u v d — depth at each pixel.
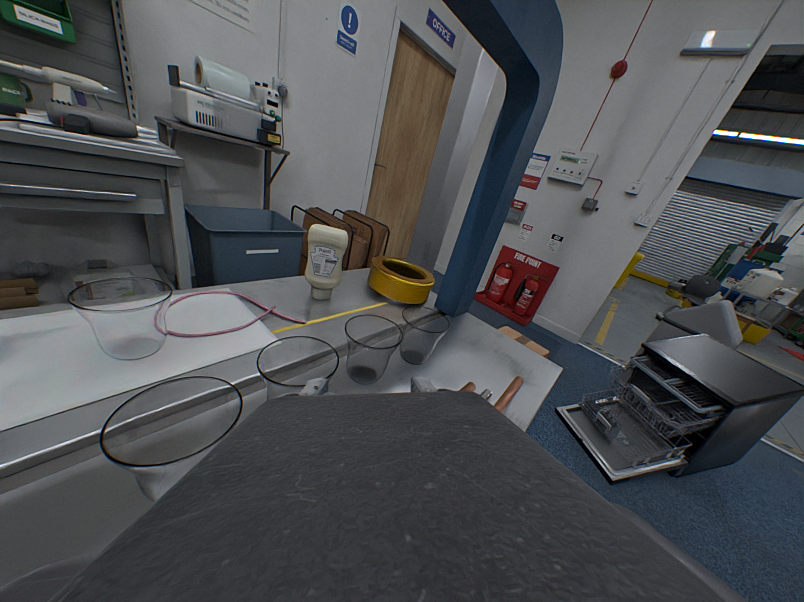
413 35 2.170
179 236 1.092
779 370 3.567
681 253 7.065
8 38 0.992
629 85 2.063
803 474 1.761
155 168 0.956
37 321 0.333
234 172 1.713
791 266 6.043
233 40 1.437
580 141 2.314
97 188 0.891
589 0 2.118
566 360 2.283
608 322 3.465
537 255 2.697
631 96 2.067
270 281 0.570
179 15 1.271
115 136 0.966
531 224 2.680
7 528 0.186
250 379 0.347
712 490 1.439
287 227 1.682
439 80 2.624
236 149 1.665
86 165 0.843
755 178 5.877
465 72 0.653
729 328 1.667
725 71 1.768
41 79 1.075
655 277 7.466
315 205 2.216
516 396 0.450
